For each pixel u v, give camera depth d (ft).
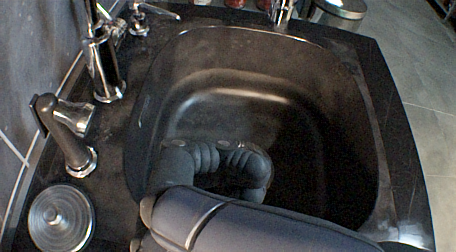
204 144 0.388
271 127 2.230
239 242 0.202
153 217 0.235
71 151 1.031
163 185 0.270
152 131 1.776
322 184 1.931
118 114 1.354
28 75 1.024
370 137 1.458
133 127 1.402
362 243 0.186
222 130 2.175
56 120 0.865
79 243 0.955
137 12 1.614
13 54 0.882
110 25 1.277
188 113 2.209
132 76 1.507
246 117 2.259
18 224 0.961
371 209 1.198
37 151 1.163
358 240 0.189
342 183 1.689
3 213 0.893
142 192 1.519
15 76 0.927
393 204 1.208
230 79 2.241
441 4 9.526
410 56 7.129
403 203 1.212
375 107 1.565
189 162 0.340
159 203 0.239
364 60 1.823
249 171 0.378
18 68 0.938
